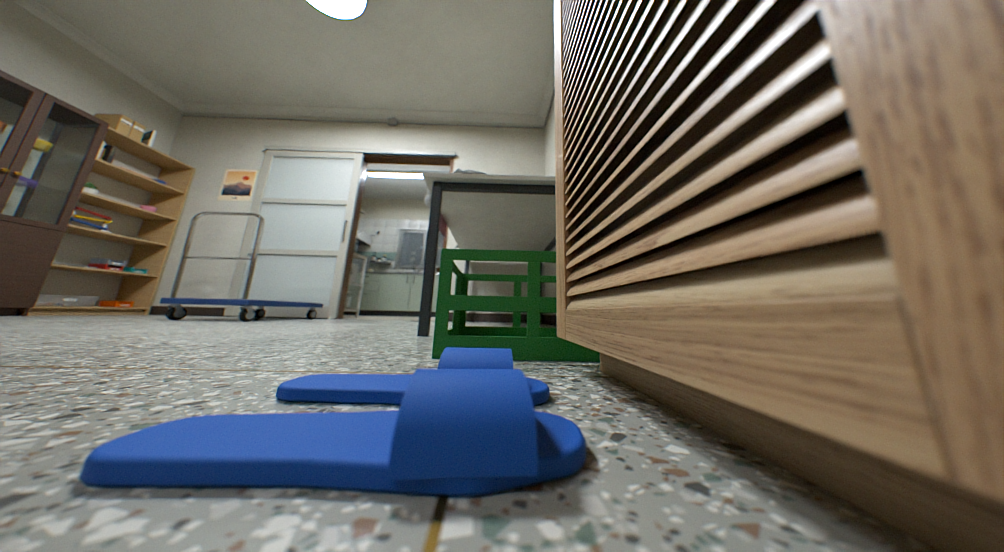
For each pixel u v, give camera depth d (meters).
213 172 2.718
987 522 0.095
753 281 0.121
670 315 0.165
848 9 0.086
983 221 0.060
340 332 1.039
